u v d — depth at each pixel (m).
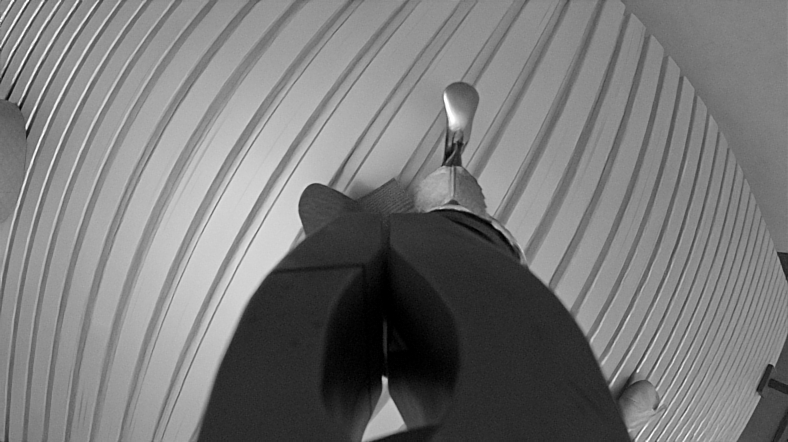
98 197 0.178
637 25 0.223
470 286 0.063
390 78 0.199
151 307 0.186
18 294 0.167
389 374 0.109
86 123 0.173
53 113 0.168
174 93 0.183
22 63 0.156
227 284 0.204
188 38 0.181
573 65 0.227
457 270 0.068
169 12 0.182
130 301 0.184
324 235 0.085
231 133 0.189
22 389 0.165
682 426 0.259
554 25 0.224
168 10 0.180
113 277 0.181
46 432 0.175
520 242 0.213
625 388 0.234
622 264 0.225
